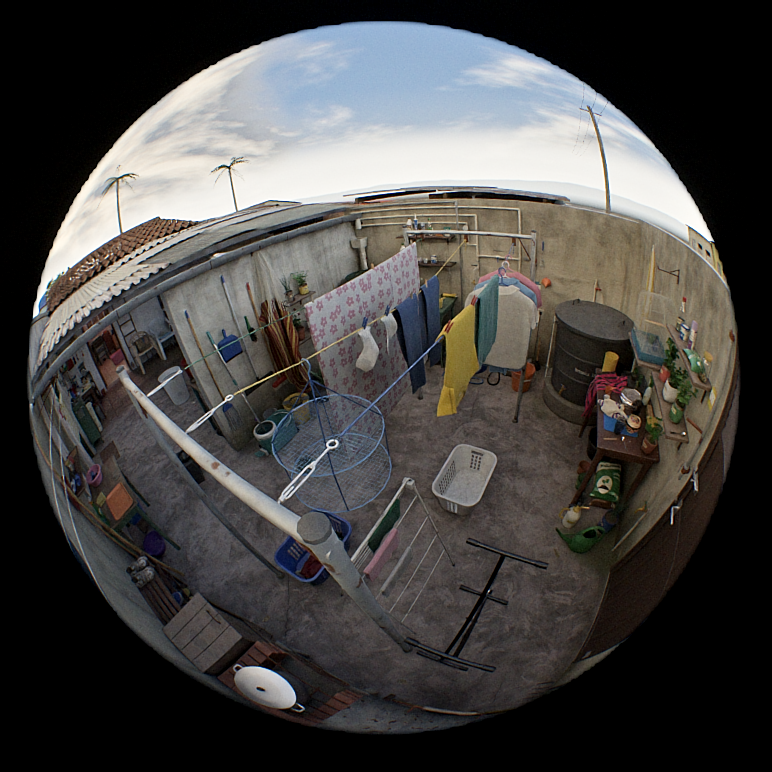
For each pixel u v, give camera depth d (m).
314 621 1.636
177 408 4.050
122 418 4.012
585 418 2.538
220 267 2.545
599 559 1.614
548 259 3.007
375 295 2.073
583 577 1.546
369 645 1.465
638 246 2.256
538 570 1.726
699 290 0.929
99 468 1.851
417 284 2.571
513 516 2.165
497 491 2.396
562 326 2.643
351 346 1.953
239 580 1.902
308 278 3.601
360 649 1.440
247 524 2.376
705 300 0.851
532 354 3.773
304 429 3.379
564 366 2.766
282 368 3.531
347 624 1.614
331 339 1.780
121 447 3.367
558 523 2.004
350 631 1.566
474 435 2.980
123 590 0.859
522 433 2.889
